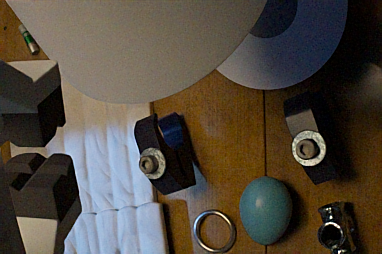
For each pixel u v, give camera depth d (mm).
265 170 621
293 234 605
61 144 758
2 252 74
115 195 714
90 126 727
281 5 582
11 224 78
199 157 661
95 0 285
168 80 336
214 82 646
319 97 566
